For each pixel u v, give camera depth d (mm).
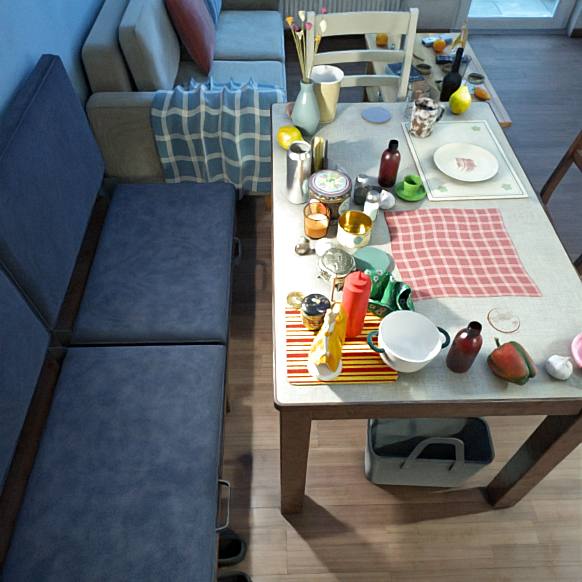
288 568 1523
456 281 1266
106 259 1727
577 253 2372
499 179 1520
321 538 1577
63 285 1540
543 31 3846
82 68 2127
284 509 1588
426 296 1234
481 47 3690
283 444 1221
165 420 1360
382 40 2738
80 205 1702
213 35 2558
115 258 1729
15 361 1257
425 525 1604
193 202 1913
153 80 2139
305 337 1150
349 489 1673
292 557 1542
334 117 1726
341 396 1061
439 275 1278
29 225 1372
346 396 1061
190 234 1806
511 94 3275
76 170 1688
